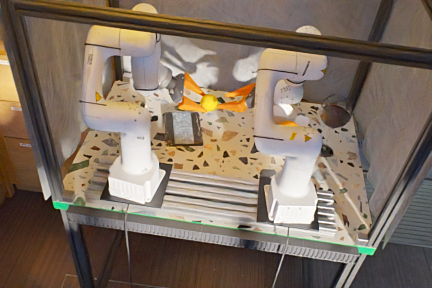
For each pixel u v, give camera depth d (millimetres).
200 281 2131
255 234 1260
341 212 1343
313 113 1702
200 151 1493
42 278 2076
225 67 1691
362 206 1368
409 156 1038
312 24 1553
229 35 867
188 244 2282
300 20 1537
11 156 2238
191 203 1274
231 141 1544
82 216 1269
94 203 1290
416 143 1009
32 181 2355
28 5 868
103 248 2224
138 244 2258
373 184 1433
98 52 1105
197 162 1453
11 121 2073
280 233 1266
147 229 1273
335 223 1259
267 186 1330
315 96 1741
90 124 1119
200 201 1279
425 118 1082
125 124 1113
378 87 1520
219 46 1634
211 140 1539
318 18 1537
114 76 1839
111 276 2113
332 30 1549
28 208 2369
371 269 2259
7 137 2148
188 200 1278
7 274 2077
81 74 1401
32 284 2050
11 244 2198
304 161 1127
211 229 1261
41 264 2130
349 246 1256
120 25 874
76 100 1419
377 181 1407
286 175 1186
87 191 1272
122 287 2075
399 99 1317
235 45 1628
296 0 1486
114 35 1099
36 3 868
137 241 2271
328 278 2200
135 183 1203
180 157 1464
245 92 1479
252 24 1571
